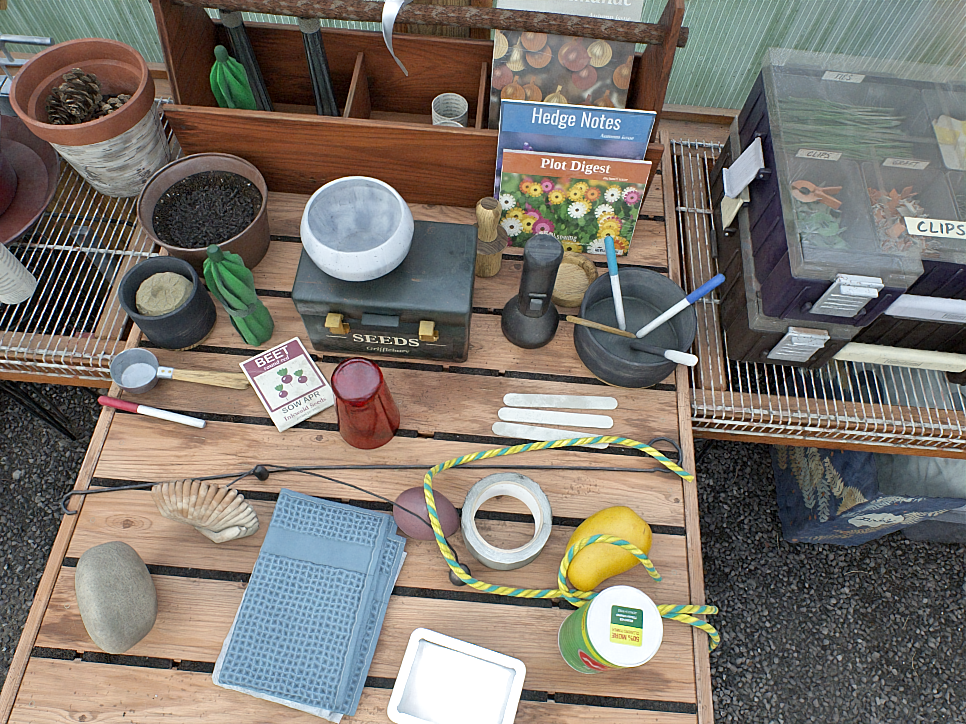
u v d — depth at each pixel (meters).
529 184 0.891
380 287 0.769
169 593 0.735
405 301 0.762
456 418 0.843
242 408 0.839
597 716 0.695
